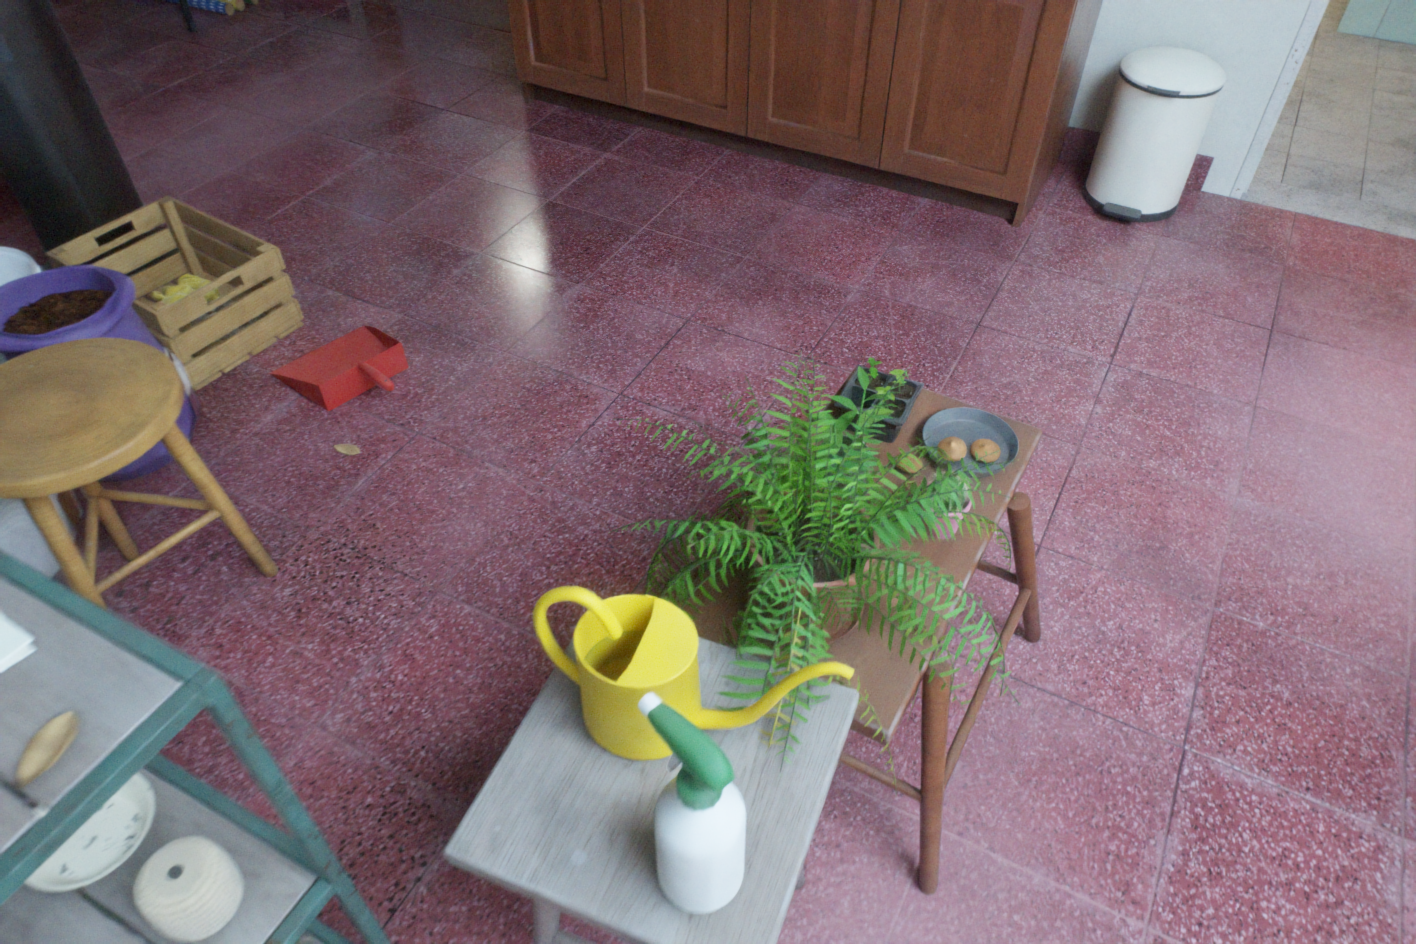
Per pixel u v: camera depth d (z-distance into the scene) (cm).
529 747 99.3
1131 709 154.7
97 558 176.6
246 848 92.9
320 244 250.9
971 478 135.0
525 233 254.7
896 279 239.8
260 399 207.8
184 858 84.9
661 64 275.0
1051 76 227.0
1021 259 246.1
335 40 345.2
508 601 169.8
